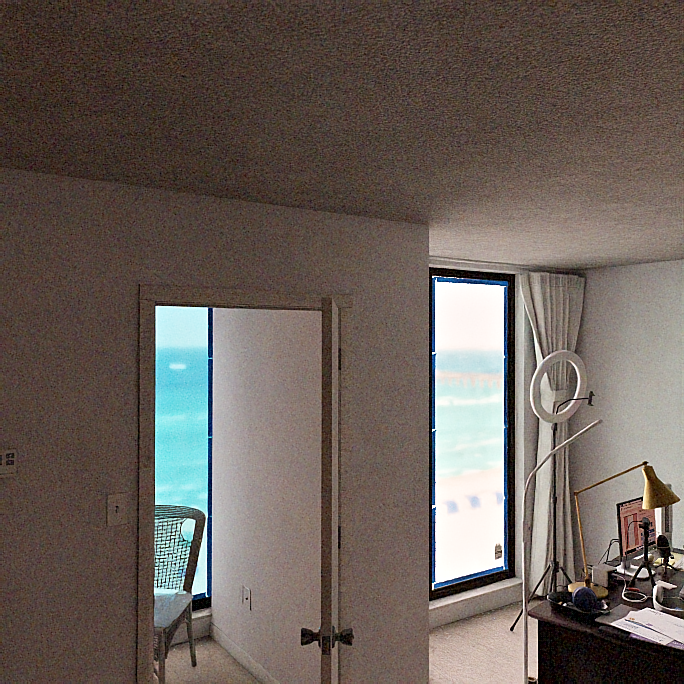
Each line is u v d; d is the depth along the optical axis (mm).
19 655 2172
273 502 3620
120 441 2346
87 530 2285
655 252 4115
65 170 2168
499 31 1193
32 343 2187
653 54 1294
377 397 2982
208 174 2204
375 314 2975
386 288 3010
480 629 4397
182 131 1757
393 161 2039
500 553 4923
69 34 1214
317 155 1975
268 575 3665
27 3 1107
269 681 3626
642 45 1255
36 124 1714
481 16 1139
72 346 2256
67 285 2247
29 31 1205
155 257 2414
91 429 2291
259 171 2162
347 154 1964
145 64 1338
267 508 3677
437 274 4557
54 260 2224
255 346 3803
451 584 4645
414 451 3104
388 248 3016
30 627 2189
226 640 4091
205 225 2522
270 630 3643
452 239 3582
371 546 2964
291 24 1167
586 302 5069
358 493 2924
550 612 2821
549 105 1563
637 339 4727
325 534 2064
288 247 2724
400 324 3056
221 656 4017
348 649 2879
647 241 3666
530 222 3077
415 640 3108
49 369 2216
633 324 4752
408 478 3083
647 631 2580
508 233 3386
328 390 2064
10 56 1311
